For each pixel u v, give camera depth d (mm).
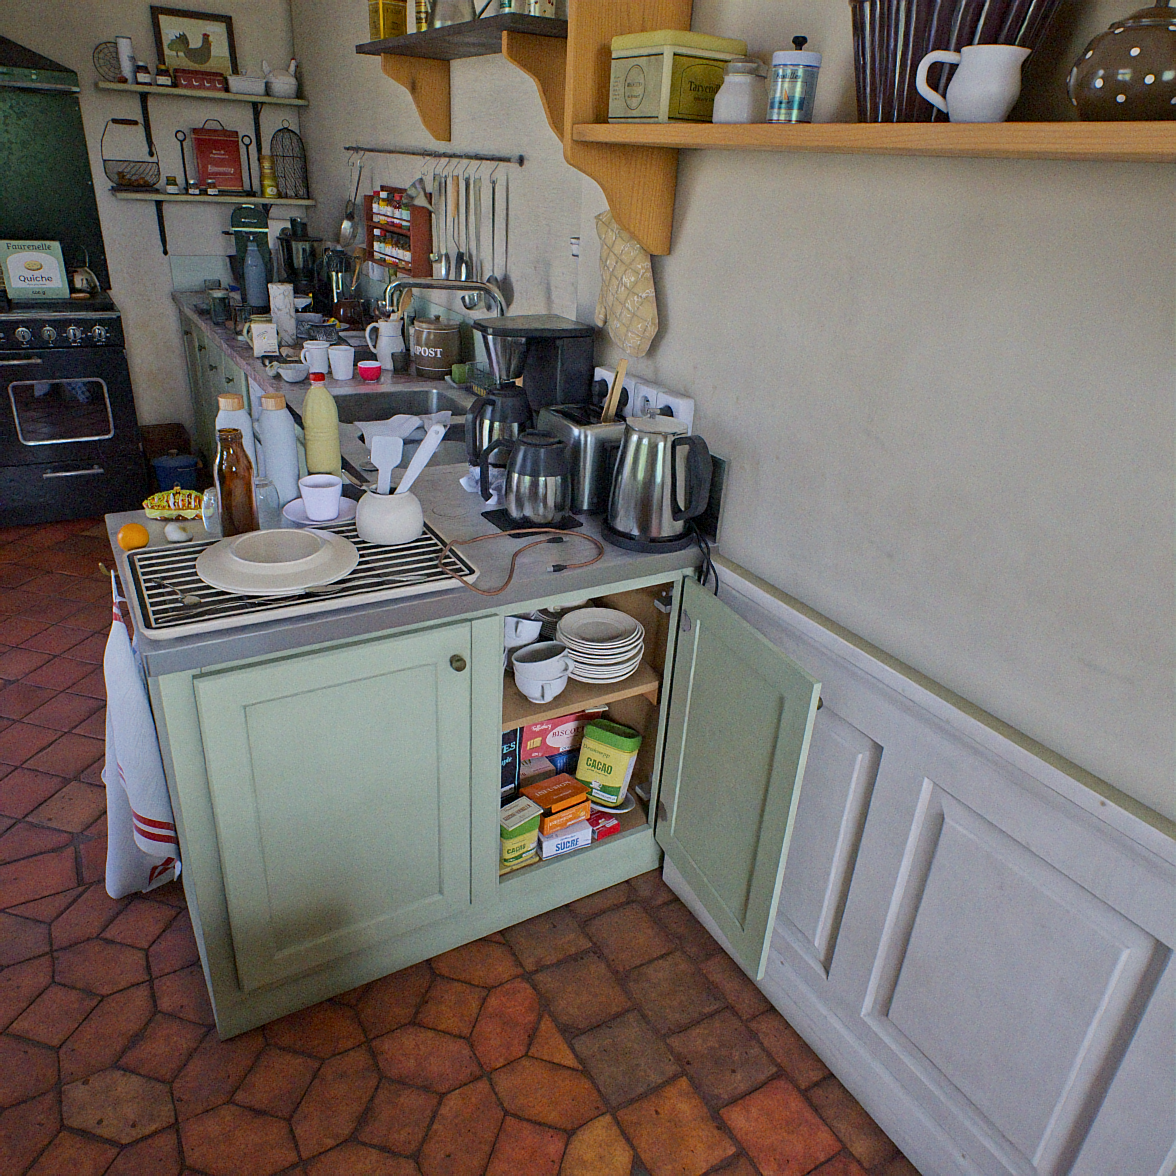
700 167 1603
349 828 1594
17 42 3552
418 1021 1739
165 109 3878
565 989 1826
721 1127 1585
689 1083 1655
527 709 1816
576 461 1791
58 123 3710
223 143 3940
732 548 1714
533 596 1561
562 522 1771
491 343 1909
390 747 1568
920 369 1275
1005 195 1122
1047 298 1098
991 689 1266
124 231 3979
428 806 1667
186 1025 1706
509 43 1983
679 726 1867
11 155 3675
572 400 1985
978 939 1342
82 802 2253
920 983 1462
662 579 1759
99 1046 1658
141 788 1712
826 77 1328
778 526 1590
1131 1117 1174
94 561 3512
